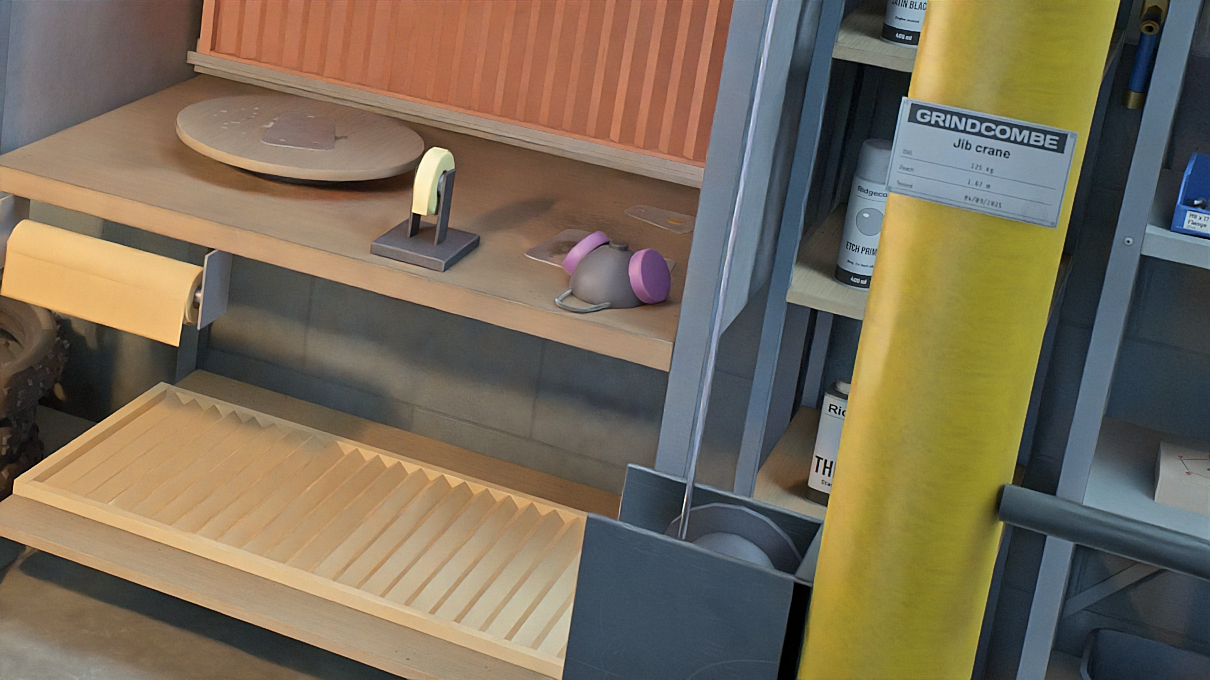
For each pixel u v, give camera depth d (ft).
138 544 10.737
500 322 9.095
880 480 4.023
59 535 10.742
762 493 10.194
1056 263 3.912
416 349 12.502
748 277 9.614
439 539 10.997
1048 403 10.954
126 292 9.769
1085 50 3.761
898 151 3.869
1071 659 11.053
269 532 10.907
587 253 9.238
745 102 8.434
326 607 10.327
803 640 4.277
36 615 11.252
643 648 4.435
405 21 11.469
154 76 11.725
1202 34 10.291
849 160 10.948
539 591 10.704
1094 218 10.673
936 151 3.840
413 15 11.472
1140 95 10.321
